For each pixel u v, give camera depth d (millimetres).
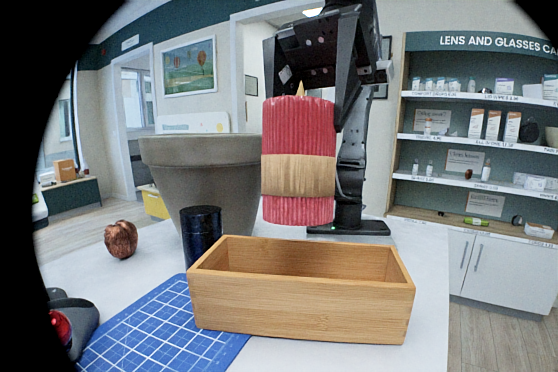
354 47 236
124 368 218
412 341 280
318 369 243
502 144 1356
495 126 1414
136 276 377
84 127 3491
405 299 253
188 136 353
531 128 1296
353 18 205
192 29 2394
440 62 1577
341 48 215
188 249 355
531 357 1248
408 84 1707
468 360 1277
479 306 1690
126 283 357
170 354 244
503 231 1491
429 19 1534
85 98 3388
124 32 2909
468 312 1658
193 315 303
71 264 390
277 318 268
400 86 1513
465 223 1611
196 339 267
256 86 3534
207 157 371
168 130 2917
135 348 244
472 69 1506
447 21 1491
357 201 530
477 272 1578
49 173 2973
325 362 252
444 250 506
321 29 228
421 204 1905
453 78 1572
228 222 451
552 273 1366
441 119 1680
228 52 2286
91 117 3558
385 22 1658
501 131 1536
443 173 1775
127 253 421
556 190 1424
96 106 3589
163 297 331
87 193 3342
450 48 1330
